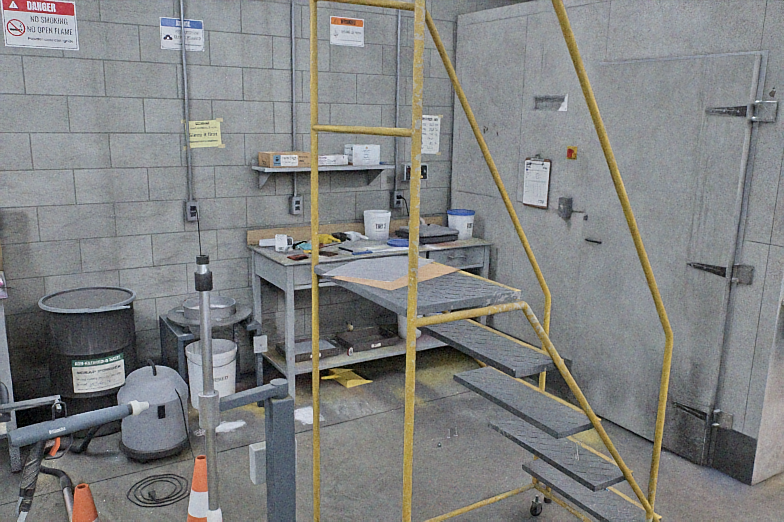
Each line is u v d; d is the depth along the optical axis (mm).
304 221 4610
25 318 3827
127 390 3327
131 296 3749
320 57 4435
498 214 4720
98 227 3933
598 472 2406
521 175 4478
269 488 1736
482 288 1965
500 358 2106
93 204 3894
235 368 4101
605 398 3966
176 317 3892
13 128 3612
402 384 4458
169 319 3860
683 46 3367
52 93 3675
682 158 3373
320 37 4407
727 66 3125
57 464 3371
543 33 4179
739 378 3284
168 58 3948
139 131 3945
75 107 3746
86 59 3727
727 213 3196
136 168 3977
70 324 3501
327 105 4528
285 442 1693
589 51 3882
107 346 3594
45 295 3858
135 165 3971
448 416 3994
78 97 3744
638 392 3753
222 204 4289
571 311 4207
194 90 4060
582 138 3992
